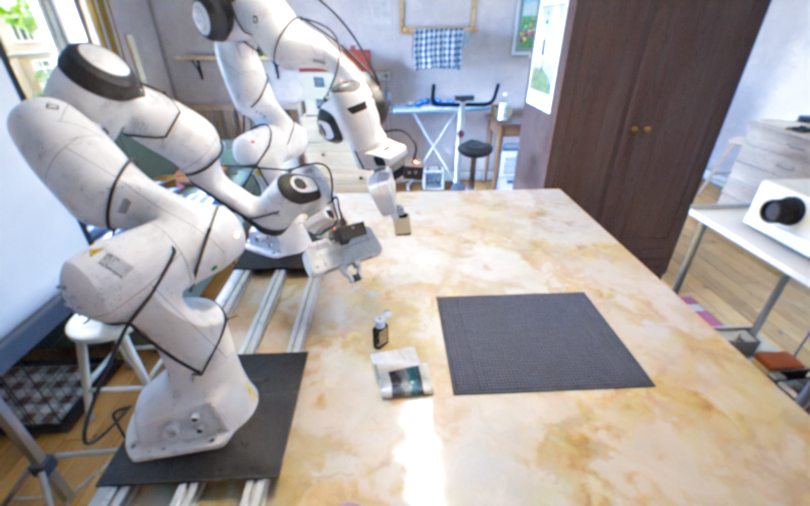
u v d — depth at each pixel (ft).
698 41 6.491
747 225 3.401
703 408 2.634
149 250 1.754
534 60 7.883
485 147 7.780
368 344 3.183
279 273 3.962
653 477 2.230
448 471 2.266
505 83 13.549
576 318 3.443
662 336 3.251
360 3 12.201
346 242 3.150
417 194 6.075
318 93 12.332
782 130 9.890
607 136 7.223
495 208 5.587
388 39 12.727
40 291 3.822
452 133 14.330
